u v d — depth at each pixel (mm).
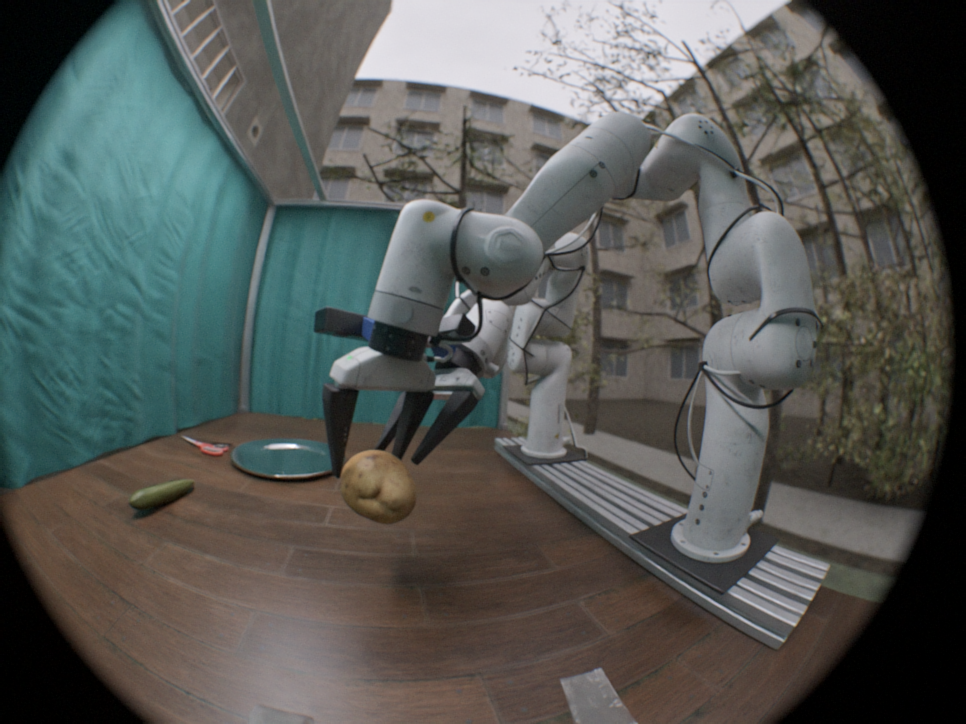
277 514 398
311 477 586
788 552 162
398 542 390
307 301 1224
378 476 273
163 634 78
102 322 340
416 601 261
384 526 433
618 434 4944
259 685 88
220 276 869
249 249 1076
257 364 1146
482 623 229
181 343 685
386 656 170
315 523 401
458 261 271
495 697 127
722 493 242
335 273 1243
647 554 307
